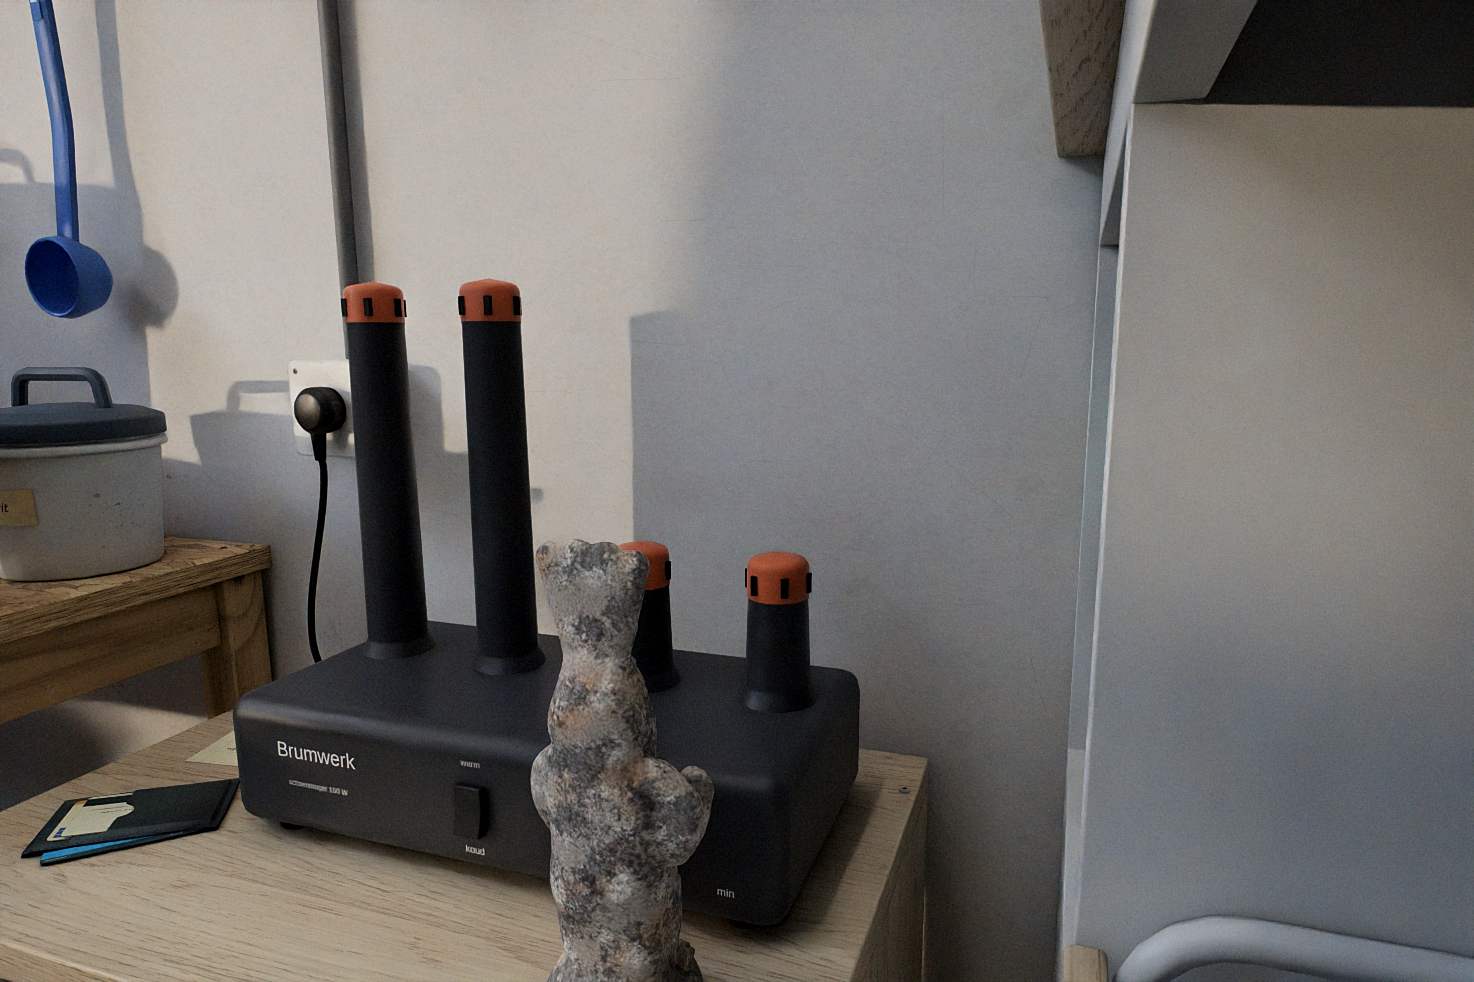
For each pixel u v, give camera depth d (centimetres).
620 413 76.7
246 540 93.0
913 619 71.4
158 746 73.9
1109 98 46.8
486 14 74.6
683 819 39.7
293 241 84.8
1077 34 36.8
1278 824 25.4
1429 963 23.4
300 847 59.2
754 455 73.4
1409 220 22.1
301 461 88.9
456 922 51.5
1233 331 23.8
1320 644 24.3
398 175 79.9
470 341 59.9
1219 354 23.9
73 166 87.4
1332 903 25.3
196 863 57.4
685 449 75.3
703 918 51.8
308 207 83.6
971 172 64.5
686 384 74.3
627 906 40.5
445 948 49.3
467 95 76.4
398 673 63.3
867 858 57.7
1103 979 25.7
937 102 64.5
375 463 64.1
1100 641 26.2
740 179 70.0
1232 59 22.8
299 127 82.4
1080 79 43.3
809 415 71.4
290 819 59.3
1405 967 23.4
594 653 40.0
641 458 76.8
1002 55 62.6
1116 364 24.8
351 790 56.9
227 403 90.7
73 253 85.9
